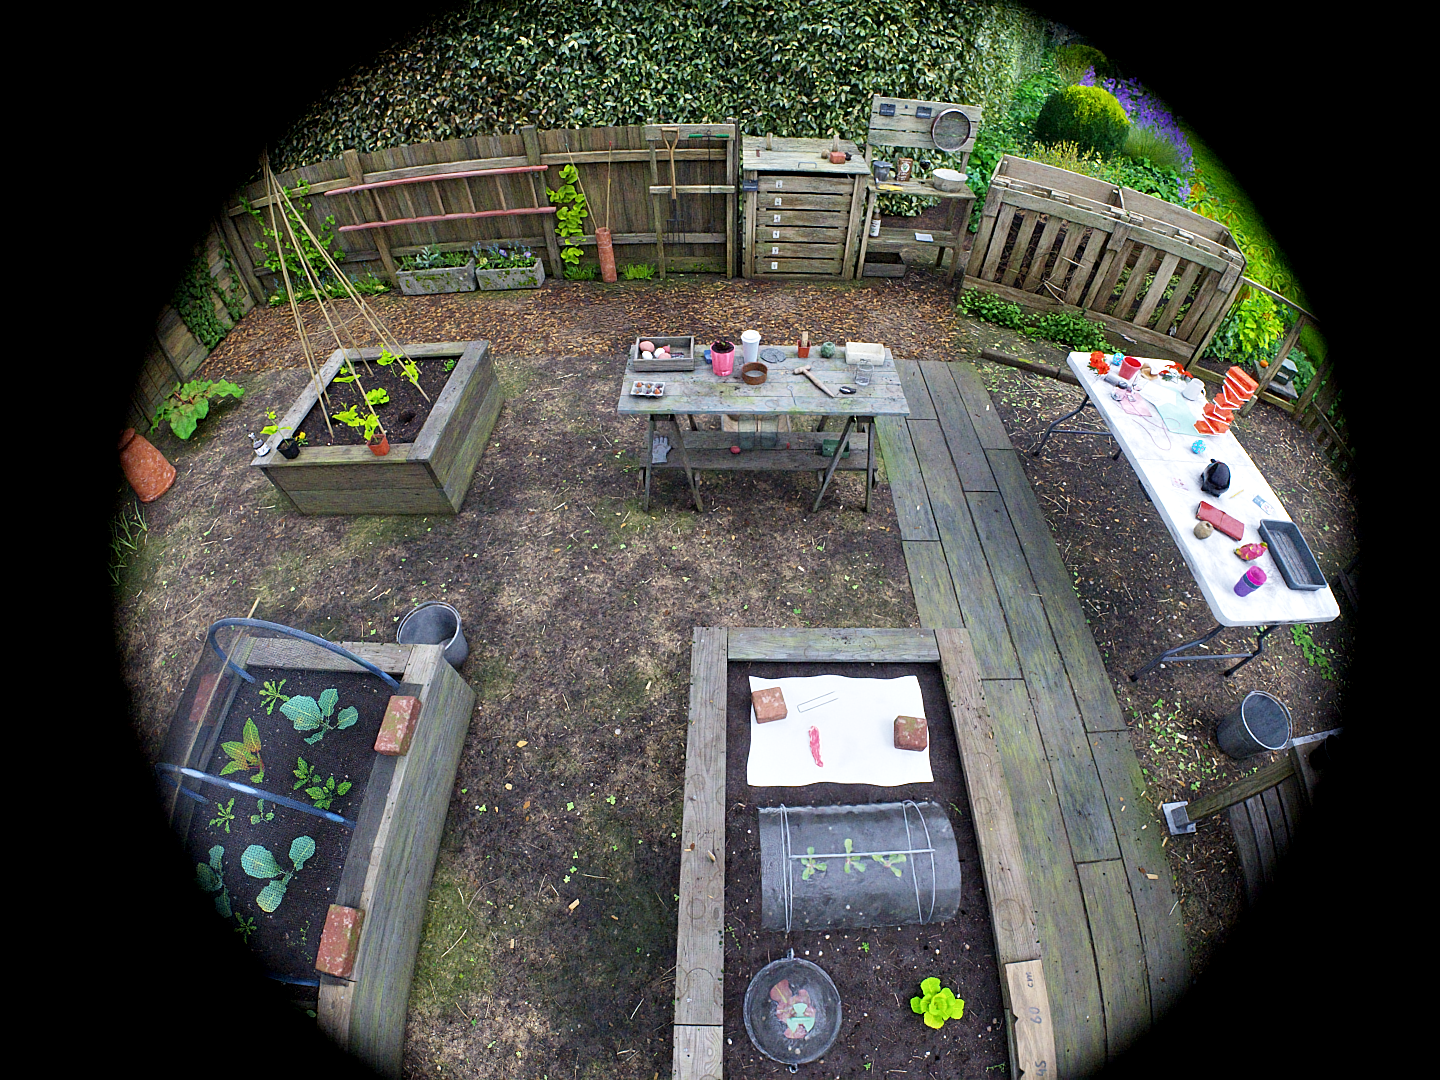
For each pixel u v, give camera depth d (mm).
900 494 3331
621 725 2454
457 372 3272
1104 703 2519
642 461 3049
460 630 2519
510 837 2157
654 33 4476
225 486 3359
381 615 2777
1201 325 3896
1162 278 3807
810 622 2785
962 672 1944
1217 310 3751
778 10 4316
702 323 4480
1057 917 1973
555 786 2287
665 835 2177
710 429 3678
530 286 4842
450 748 2259
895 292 4854
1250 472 2459
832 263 4846
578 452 3528
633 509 3236
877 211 4575
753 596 2871
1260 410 4014
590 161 4190
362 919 1558
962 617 2815
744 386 2688
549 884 2054
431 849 2056
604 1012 1798
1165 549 3099
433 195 4375
